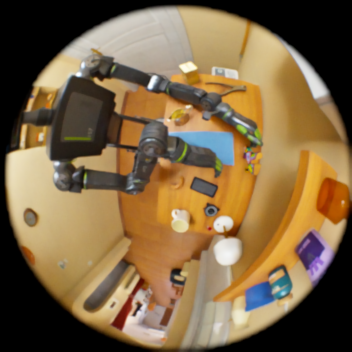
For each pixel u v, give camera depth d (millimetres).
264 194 353
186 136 458
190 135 453
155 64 715
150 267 2077
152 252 1857
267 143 352
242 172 440
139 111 1284
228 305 195
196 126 446
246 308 63
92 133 278
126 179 421
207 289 741
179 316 483
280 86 159
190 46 383
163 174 535
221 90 371
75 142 223
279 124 246
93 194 1101
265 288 83
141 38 269
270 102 269
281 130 240
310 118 84
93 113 243
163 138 203
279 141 262
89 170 306
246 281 112
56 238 459
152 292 2891
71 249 626
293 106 139
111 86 886
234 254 271
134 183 381
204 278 982
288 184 212
